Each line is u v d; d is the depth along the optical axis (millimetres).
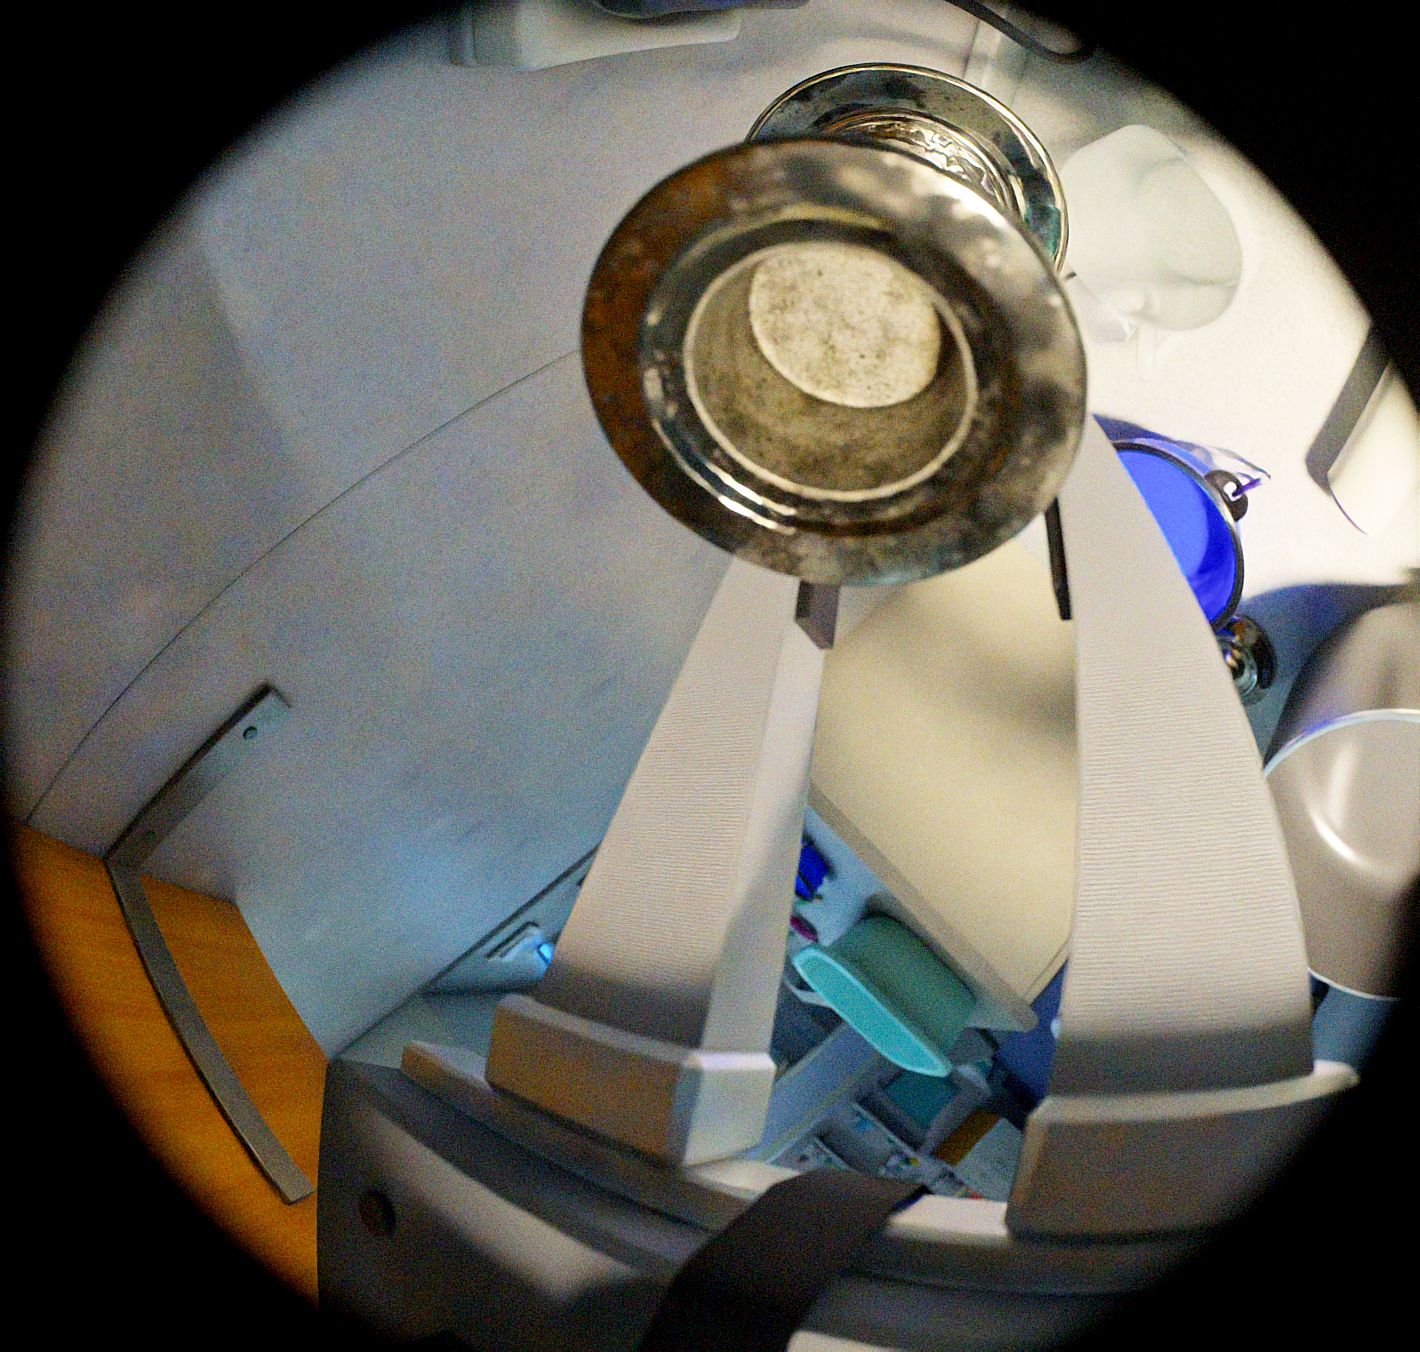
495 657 369
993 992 827
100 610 142
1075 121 212
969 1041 1937
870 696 987
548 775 563
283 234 114
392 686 313
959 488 54
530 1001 65
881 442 64
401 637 292
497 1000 1109
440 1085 67
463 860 559
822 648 77
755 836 64
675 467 60
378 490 219
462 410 222
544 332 220
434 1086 68
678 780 69
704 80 158
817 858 1027
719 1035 56
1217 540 326
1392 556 214
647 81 147
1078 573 56
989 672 1019
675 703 75
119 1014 143
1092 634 52
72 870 164
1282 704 342
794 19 146
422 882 524
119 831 201
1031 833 921
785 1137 4291
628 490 344
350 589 244
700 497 62
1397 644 196
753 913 62
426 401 205
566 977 65
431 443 222
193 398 129
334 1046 679
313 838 346
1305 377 211
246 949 290
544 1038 60
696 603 522
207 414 137
